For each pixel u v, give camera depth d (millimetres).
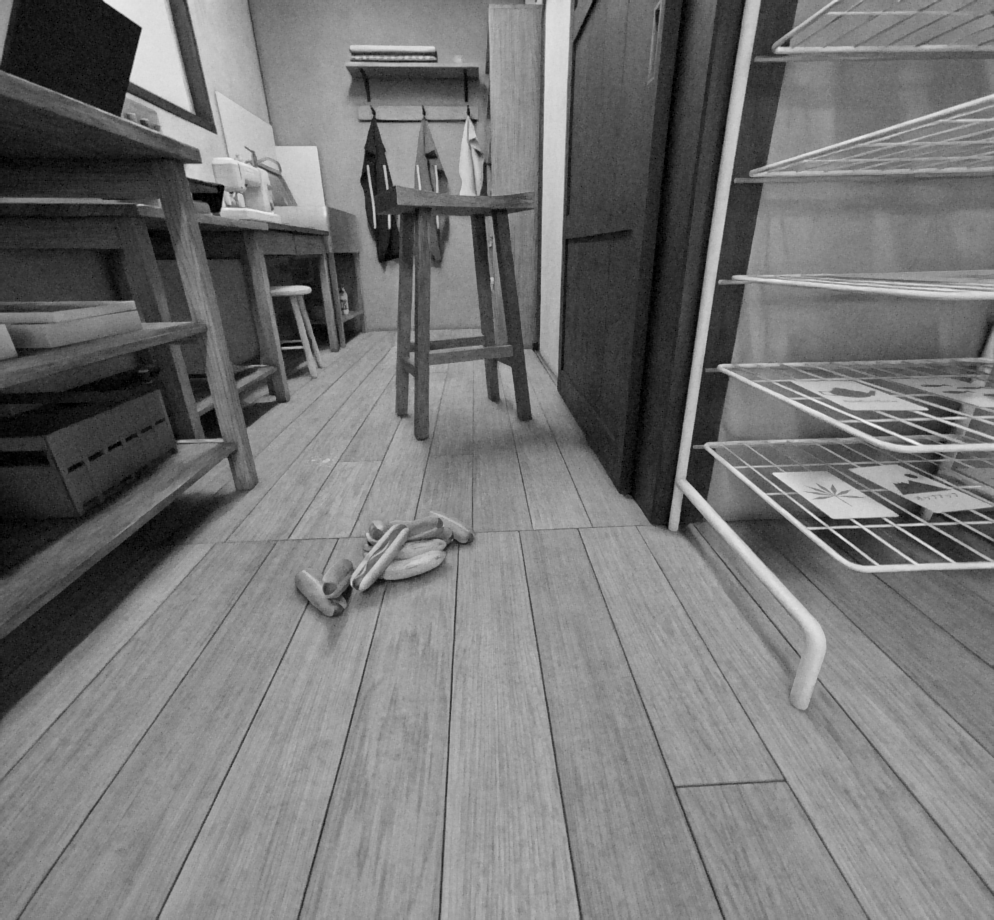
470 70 3012
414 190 1277
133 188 972
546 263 2478
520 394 1657
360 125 3226
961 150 800
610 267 1220
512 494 1195
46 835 507
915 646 725
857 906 443
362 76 3019
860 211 827
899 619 777
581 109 1477
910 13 595
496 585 869
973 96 771
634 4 987
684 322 880
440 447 1489
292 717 625
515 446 1491
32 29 1128
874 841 491
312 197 3346
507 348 1596
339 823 508
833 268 862
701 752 574
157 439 1052
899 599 821
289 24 3003
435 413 1805
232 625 782
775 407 962
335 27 3020
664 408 951
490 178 3363
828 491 734
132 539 1026
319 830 503
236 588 869
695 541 991
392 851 484
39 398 1050
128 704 649
